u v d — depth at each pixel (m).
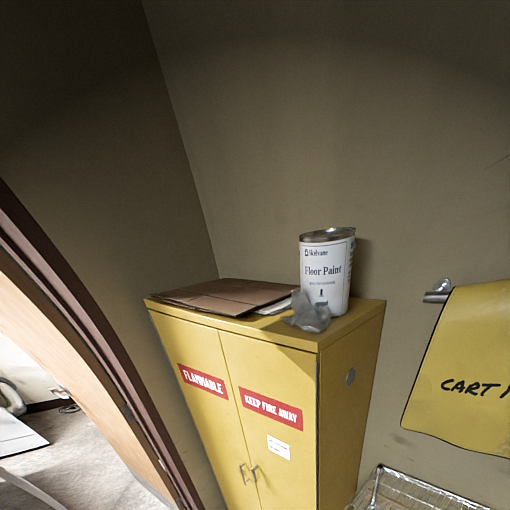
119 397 1.514
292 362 0.883
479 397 0.946
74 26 1.114
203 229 1.372
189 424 1.674
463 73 0.827
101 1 1.151
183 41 1.160
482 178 0.838
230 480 1.821
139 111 1.196
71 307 1.193
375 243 0.988
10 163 1.038
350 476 1.569
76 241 1.108
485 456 1.164
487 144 0.826
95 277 1.146
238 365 1.062
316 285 0.871
